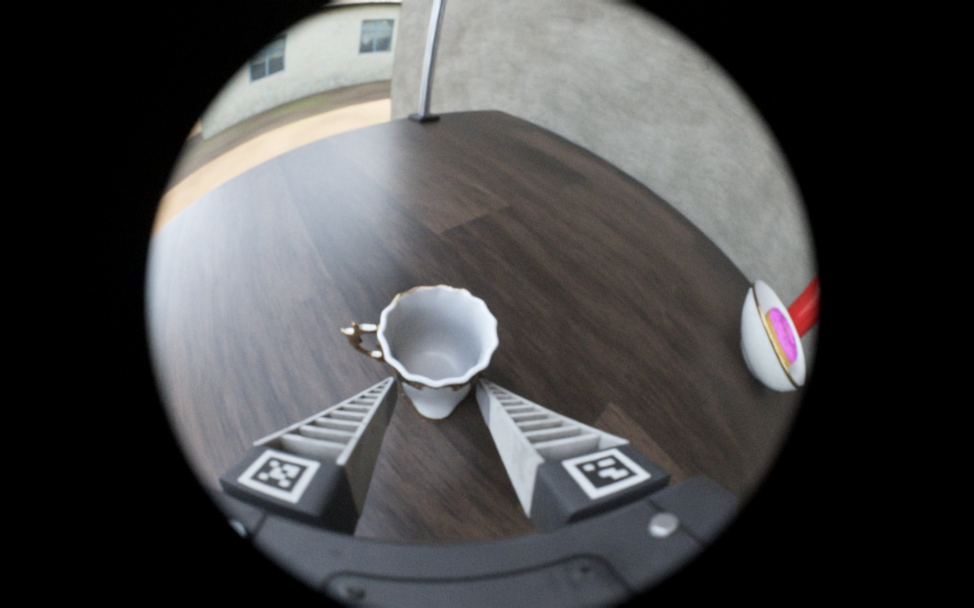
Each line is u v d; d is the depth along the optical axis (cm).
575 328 24.7
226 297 19.5
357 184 34.0
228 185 32.2
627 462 5.7
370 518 12.5
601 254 32.5
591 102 58.2
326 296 22.3
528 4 44.9
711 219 49.6
